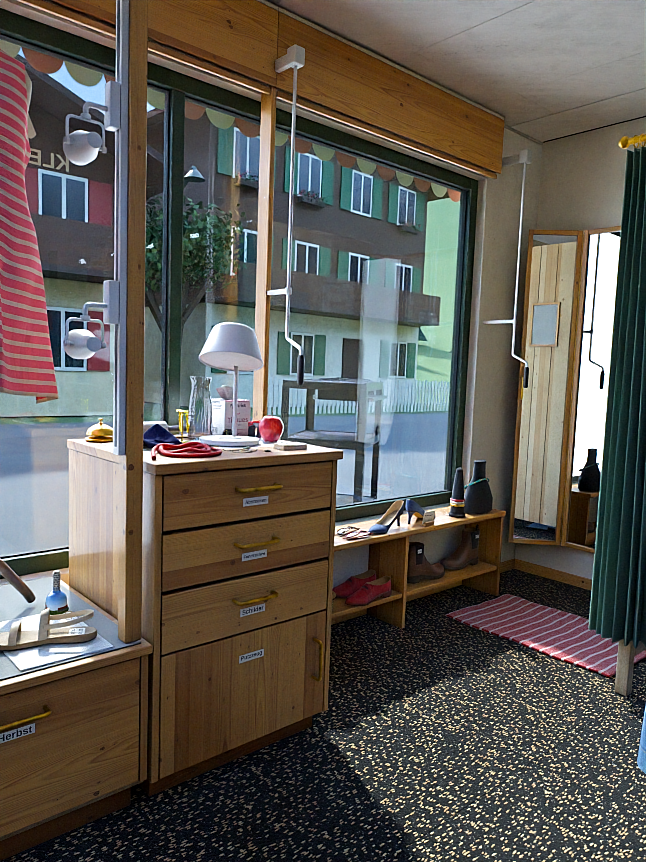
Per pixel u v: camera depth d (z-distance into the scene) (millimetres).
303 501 1945
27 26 1972
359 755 1980
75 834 1607
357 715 2208
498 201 3507
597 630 2431
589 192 3532
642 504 2336
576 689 2451
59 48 2038
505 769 1937
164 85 2275
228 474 1761
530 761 1982
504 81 2960
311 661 2030
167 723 1712
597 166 3495
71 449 2025
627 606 2321
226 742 1845
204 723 1789
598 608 2422
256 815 1699
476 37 2583
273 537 1876
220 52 2254
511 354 3727
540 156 3725
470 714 2242
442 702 2317
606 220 3469
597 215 3504
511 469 3842
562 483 3632
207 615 1761
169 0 2117
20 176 1550
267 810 1719
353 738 2070
